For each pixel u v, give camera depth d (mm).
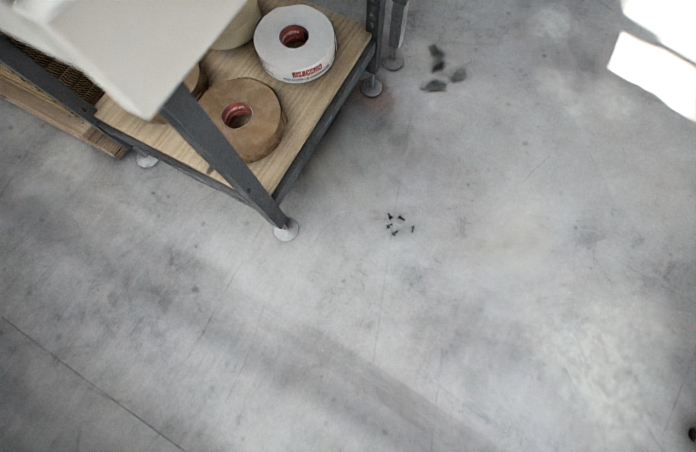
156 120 764
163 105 345
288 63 775
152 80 274
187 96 369
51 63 763
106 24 223
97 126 810
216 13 303
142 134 775
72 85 829
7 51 596
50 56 759
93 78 249
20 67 623
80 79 837
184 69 299
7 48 594
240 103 749
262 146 719
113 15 224
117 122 783
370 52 884
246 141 715
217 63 835
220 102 743
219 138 455
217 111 736
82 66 233
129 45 244
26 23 207
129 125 781
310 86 816
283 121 763
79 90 850
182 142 769
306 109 797
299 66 773
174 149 764
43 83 668
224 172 516
